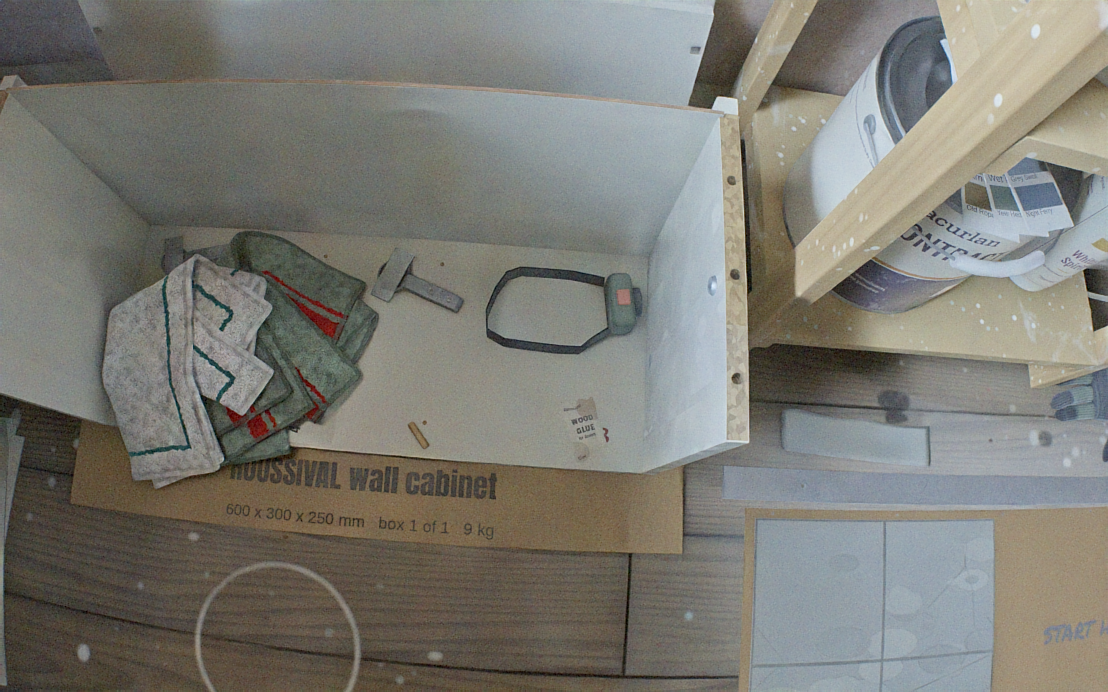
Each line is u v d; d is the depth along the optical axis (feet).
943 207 1.420
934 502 2.241
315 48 1.935
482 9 1.810
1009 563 2.190
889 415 2.330
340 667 2.007
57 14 1.943
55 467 2.107
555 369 2.246
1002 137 0.875
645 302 2.328
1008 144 0.889
